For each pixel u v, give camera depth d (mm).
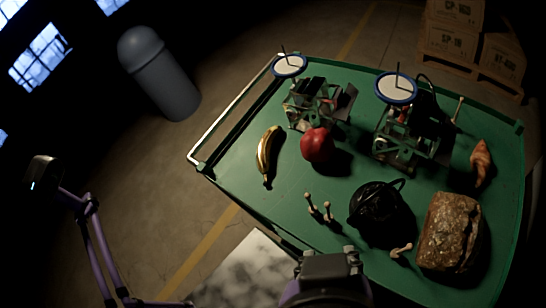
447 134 305
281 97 695
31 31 6081
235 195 524
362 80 603
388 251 335
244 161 605
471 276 206
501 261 169
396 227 328
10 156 4333
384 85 335
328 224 415
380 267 324
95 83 4535
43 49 7066
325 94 521
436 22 1074
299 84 522
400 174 409
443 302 214
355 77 621
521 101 699
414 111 335
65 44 3579
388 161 433
